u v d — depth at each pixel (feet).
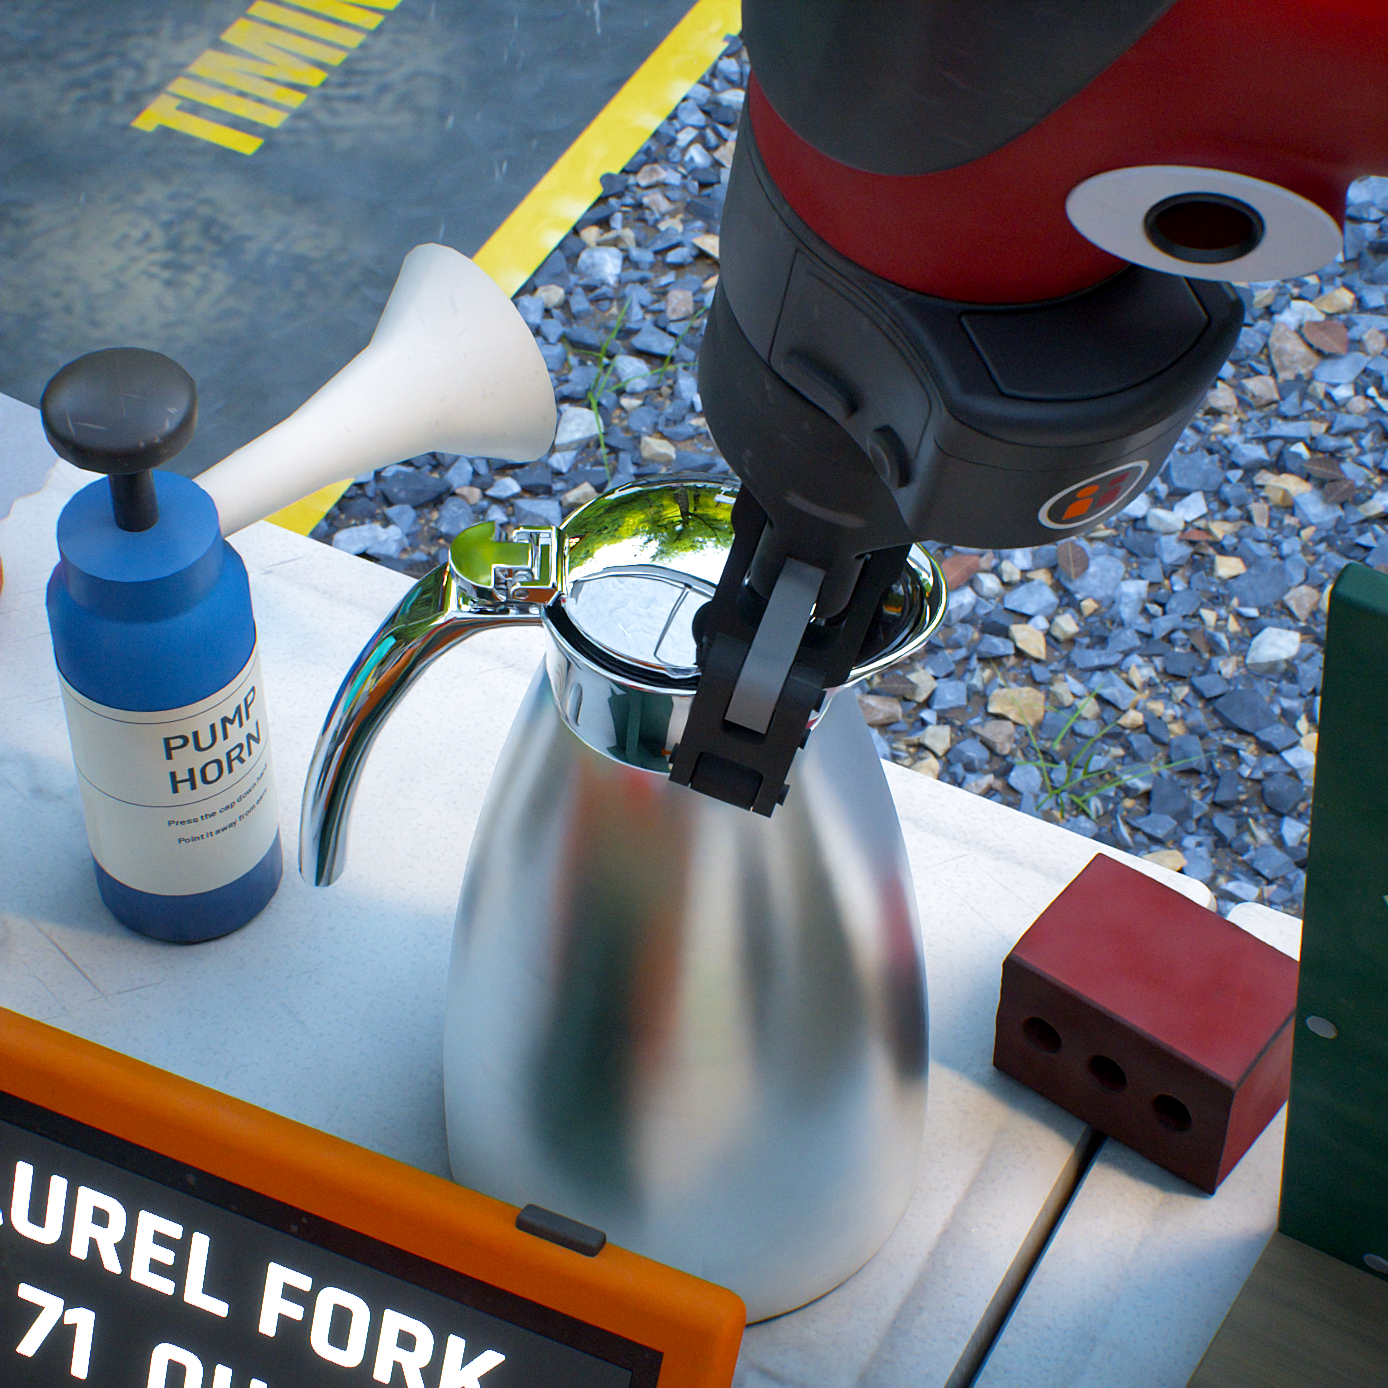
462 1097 3.050
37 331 7.623
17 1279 2.677
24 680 3.630
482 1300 2.516
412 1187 2.523
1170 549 7.231
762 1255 3.022
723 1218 2.971
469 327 3.196
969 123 1.836
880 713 6.904
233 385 7.510
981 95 1.813
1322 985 2.661
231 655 3.144
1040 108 1.812
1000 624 7.088
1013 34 1.770
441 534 7.255
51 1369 2.696
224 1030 3.322
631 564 2.652
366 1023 3.330
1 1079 2.618
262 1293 2.590
